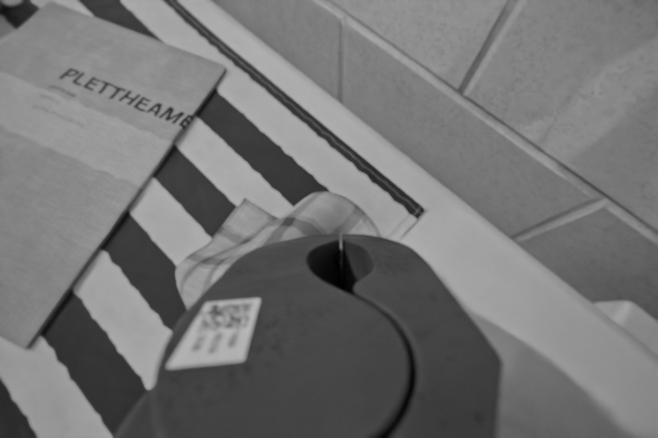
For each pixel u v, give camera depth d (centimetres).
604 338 21.0
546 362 20.4
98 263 21.7
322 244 10.9
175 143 25.1
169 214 23.1
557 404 19.6
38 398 18.9
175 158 24.7
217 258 18.2
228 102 26.6
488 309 21.5
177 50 28.0
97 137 24.7
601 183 30.1
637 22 20.3
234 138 25.4
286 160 24.9
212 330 5.5
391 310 6.0
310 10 43.0
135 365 19.7
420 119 42.6
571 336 21.0
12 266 21.0
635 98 23.3
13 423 18.4
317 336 5.3
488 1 25.9
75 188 23.1
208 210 23.3
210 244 21.9
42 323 19.9
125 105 25.6
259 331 5.5
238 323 5.7
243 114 26.3
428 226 23.4
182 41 28.9
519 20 25.2
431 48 33.2
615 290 39.0
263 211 23.2
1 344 19.8
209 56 28.4
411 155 50.4
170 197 23.5
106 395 19.0
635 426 19.3
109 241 22.3
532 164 34.4
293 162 24.8
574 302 21.8
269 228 16.1
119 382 19.3
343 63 46.7
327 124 26.3
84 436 18.3
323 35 44.8
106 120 25.1
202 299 6.7
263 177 24.3
